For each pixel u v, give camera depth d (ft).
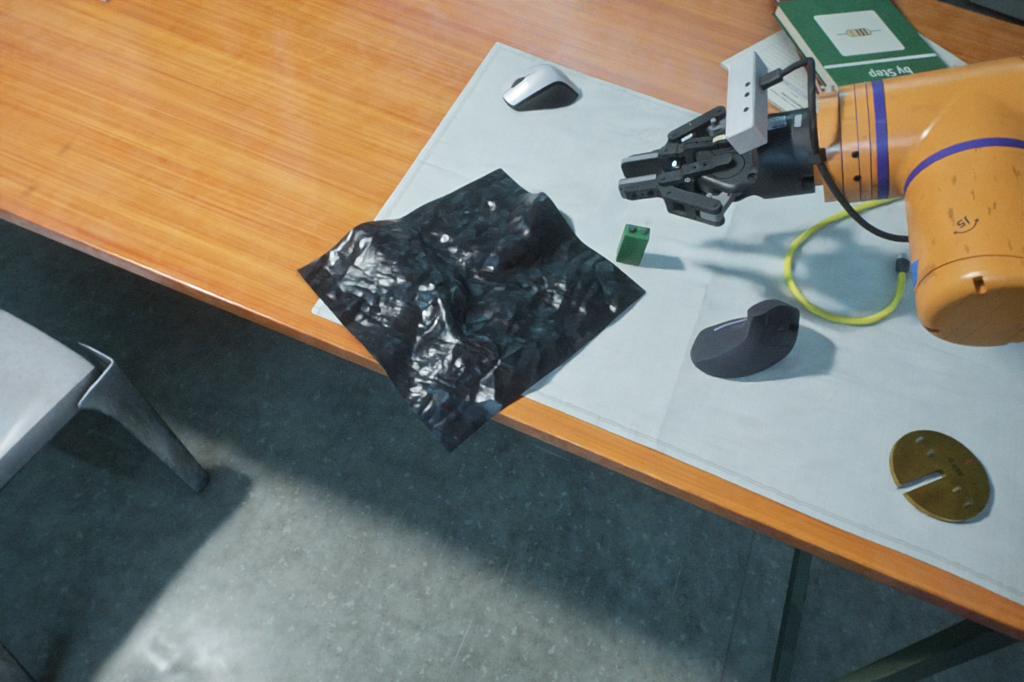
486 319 2.591
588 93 3.317
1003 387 2.680
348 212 2.825
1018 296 1.821
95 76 3.070
